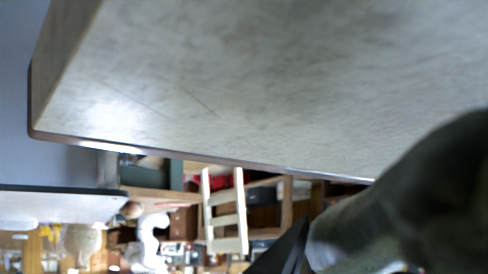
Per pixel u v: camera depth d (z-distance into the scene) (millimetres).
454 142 66
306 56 119
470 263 53
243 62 123
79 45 115
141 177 1506
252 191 4022
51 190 528
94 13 100
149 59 122
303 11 97
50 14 148
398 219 71
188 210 4847
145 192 1429
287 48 114
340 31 105
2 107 527
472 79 132
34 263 2762
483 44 111
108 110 164
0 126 528
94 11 99
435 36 107
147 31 107
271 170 267
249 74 131
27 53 530
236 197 1949
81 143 211
